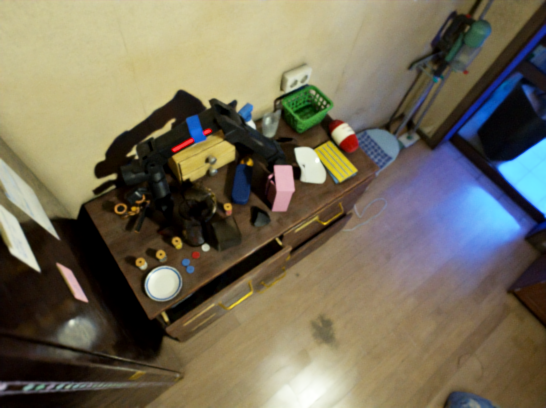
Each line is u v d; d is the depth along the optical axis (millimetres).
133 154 1125
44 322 405
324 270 2026
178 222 1165
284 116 1417
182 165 1117
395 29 1556
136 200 1027
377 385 1779
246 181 1231
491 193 2465
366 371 1803
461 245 2233
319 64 1394
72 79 797
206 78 1062
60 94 808
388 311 1966
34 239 566
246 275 1132
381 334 1901
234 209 1216
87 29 732
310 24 1167
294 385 1726
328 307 1929
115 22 757
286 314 1880
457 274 2133
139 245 1111
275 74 1264
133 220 1146
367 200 2293
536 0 1661
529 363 1940
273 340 1810
